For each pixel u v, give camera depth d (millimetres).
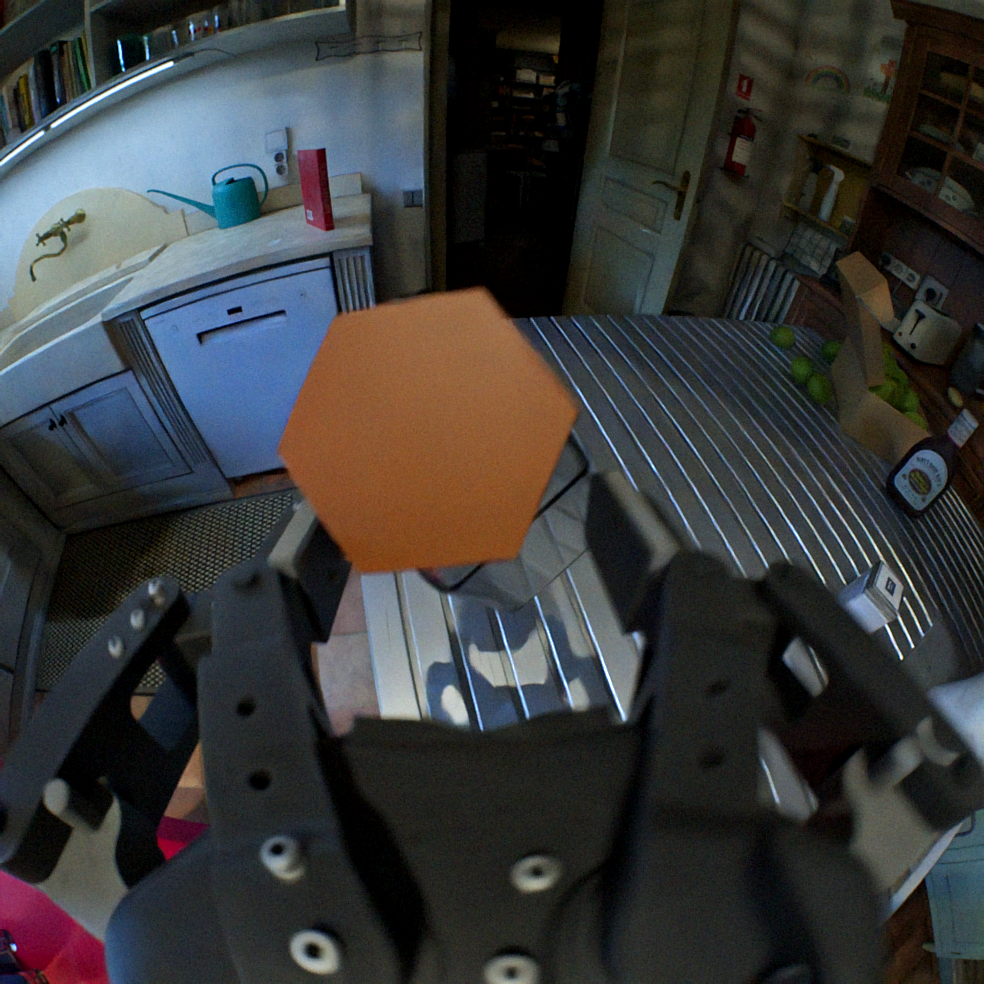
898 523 533
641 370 714
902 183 626
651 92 1024
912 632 395
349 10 586
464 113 2503
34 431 838
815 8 522
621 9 842
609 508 92
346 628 1171
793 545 491
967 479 638
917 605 423
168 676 54
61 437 908
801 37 711
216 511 1385
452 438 76
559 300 2554
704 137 951
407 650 391
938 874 381
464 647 397
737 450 606
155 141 733
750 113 1076
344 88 882
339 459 76
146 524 1312
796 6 577
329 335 75
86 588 1089
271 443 1320
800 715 55
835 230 1092
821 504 542
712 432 622
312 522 77
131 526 1296
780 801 285
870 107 675
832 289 1041
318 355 75
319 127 974
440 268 1887
